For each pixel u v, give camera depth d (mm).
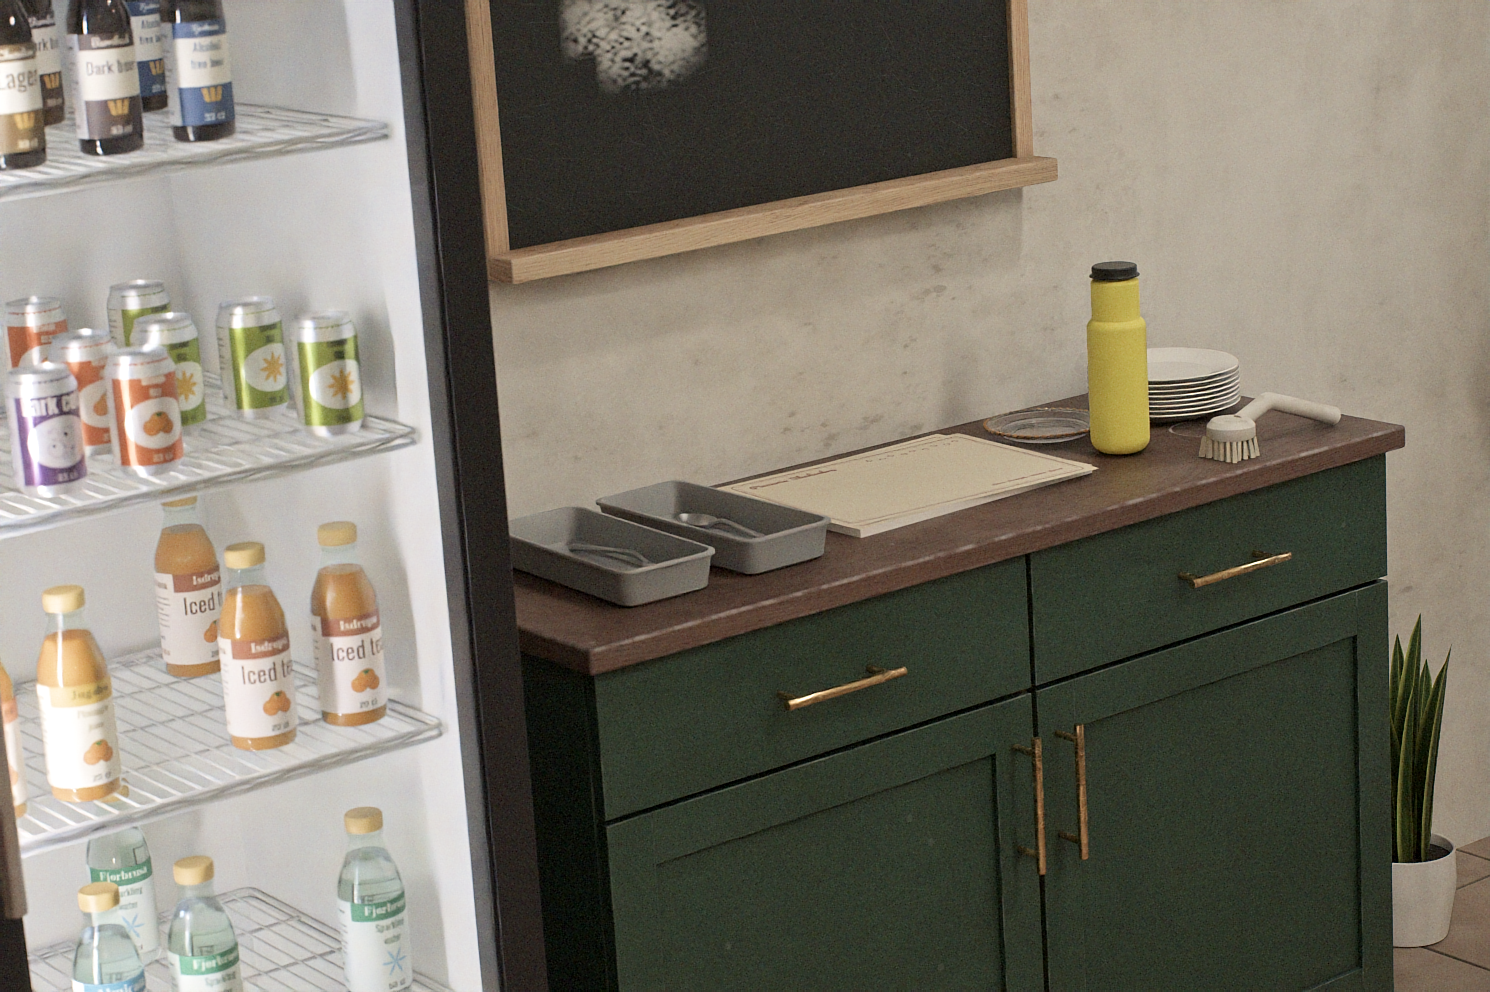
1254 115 4519
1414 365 4812
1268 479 3949
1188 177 4460
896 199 4050
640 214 3881
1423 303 4802
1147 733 3930
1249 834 4073
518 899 3190
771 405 4072
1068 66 4289
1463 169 4809
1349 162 4654
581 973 3532
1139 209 4412
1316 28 4568
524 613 3507
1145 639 3890
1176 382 4150
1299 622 4055
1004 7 4183
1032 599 3765
